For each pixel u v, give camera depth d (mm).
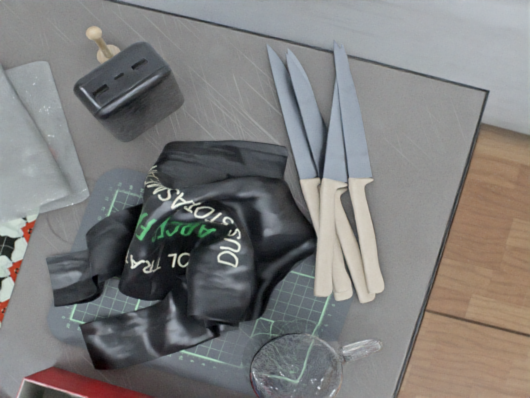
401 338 853
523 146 1826
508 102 1620
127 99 731
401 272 858
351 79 872
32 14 879
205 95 872
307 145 860
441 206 863
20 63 875
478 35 1295
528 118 1697
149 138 869
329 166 850
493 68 1438
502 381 1788
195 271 792
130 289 826
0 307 855
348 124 862
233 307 799
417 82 873
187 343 838
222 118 870
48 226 862
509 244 1810
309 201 845
